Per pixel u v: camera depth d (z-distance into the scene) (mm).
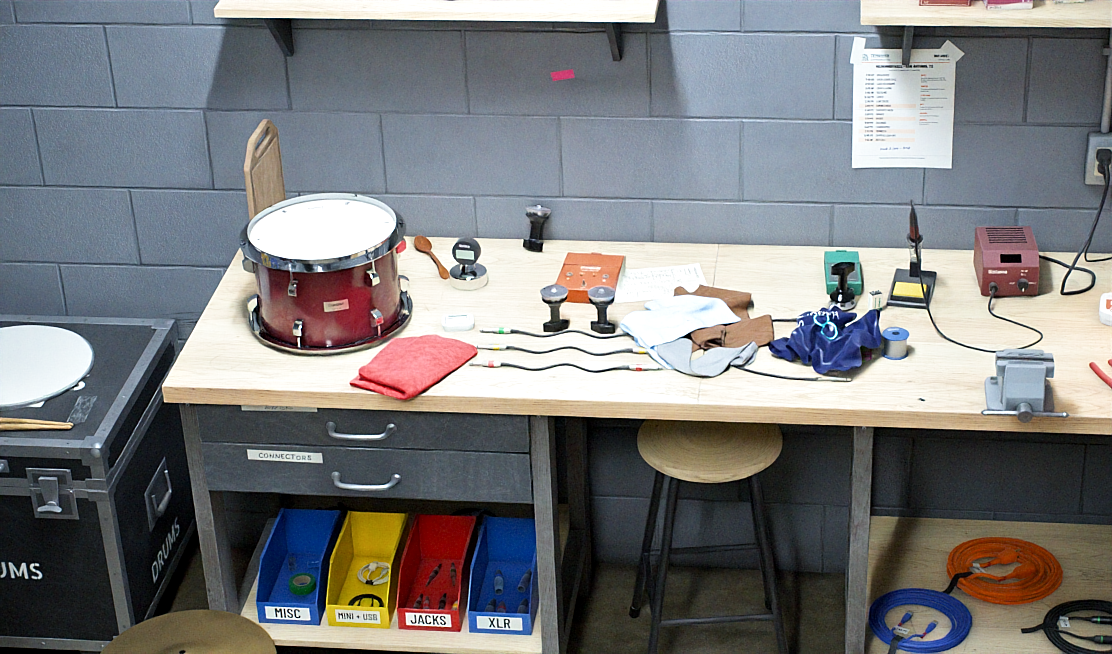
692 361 4329
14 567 4707
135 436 4745
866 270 4660
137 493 4775
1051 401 4127
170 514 5020
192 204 4911
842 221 4735
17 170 4921
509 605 4772
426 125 4739
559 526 5046
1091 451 4953
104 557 4663
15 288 5083
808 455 5051
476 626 4684
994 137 4592
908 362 4305
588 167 4743
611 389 4251
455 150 4761
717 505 5153
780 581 5189
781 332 4430
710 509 5161
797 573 5215
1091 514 5039
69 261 5027
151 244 4977
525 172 4768
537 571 4746
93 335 4955
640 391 4240
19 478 4582
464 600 4741
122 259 5007
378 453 4397
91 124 4838
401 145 4771
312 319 4379
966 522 5004
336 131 4773
